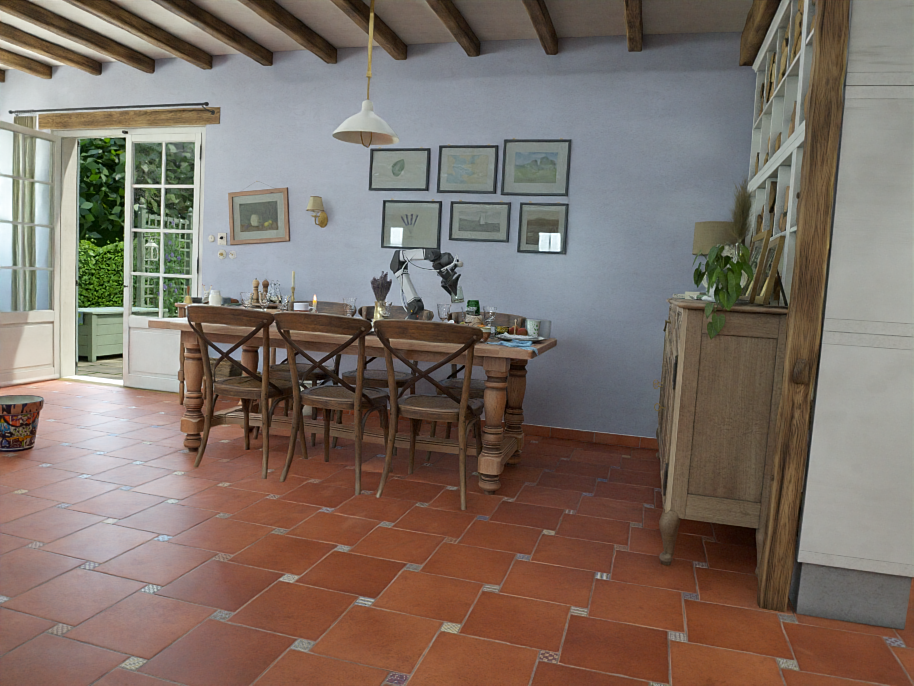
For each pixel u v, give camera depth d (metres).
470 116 4.779
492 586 2.367
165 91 5.461
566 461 4.156
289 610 2.112
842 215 2.124
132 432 4.259
